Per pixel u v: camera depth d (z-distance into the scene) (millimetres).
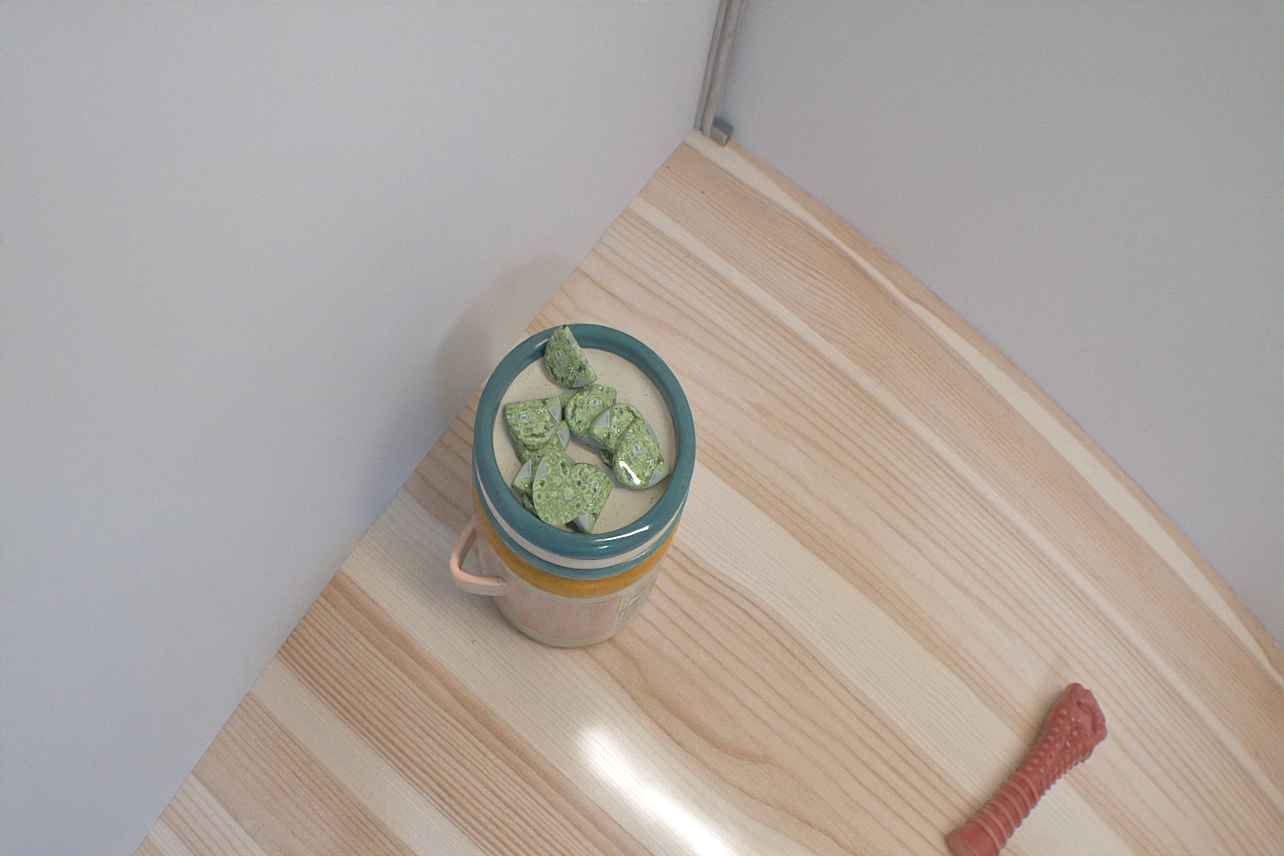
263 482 571
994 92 632
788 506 792
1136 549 785
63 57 258
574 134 670
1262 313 552
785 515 790
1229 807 710
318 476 638
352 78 408
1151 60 494
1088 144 595
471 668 750
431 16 428
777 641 758
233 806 716
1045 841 707
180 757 688
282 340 496
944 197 759
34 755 488
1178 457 733
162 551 506
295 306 488
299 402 554
